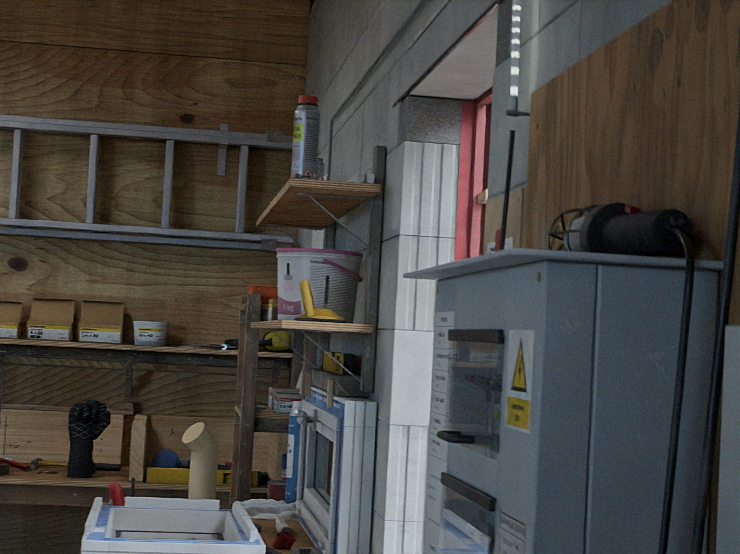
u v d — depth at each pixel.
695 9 1.213
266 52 5.308
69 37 5.200
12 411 5.067
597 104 1.485
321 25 4.849
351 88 3.859
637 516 1.103
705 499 1.043
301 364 4.656
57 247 5.165
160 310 5.213
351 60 3.898
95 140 5.076
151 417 5.132
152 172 5.227
